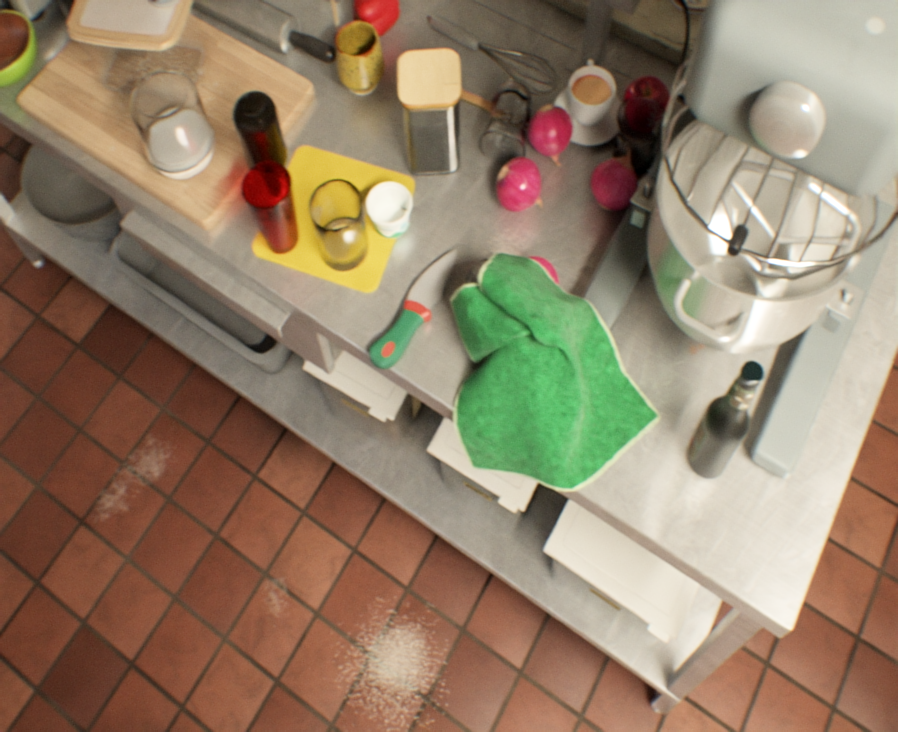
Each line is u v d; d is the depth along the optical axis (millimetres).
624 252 1313
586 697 1965
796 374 1222
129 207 1496
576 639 2017
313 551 2125
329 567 2108
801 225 1198
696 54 803
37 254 2464
